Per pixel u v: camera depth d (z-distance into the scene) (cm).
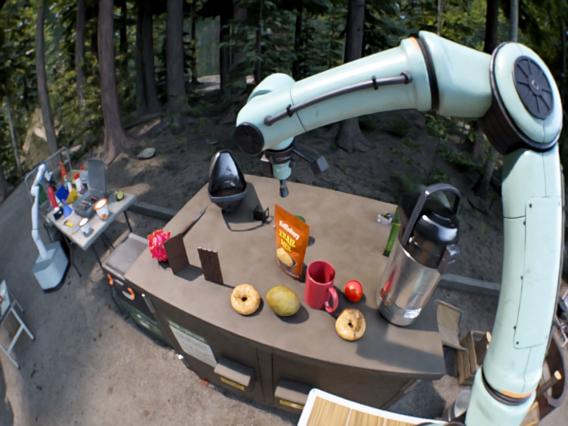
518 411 9.1
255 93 31.1
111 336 128.7
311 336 55.0
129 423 86.2
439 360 47.2
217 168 80.4
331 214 97.3
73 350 105.4
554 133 7.4
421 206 41.7
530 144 10.1
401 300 51.8
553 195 8.9
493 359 14.8
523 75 8.3
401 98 18.9
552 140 8.0
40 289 131.1
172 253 63.4
